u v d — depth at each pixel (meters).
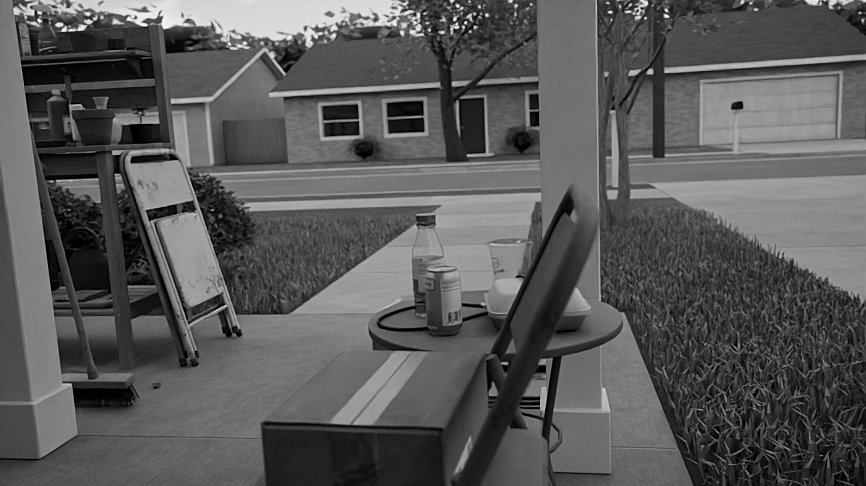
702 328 3.043
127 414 2.475
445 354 1.023
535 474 0.934
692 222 6.429
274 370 2.863
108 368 3.003
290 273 4.864
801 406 2.227
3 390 2.155
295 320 3.637
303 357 3.013
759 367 2.486
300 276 4.619
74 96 3.382
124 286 2.946
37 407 2.143
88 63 3.346
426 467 0.773
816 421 2.065
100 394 2.552
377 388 0.903
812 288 3.739
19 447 2.154
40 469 2.087
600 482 1.842
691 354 2.785
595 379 1.864
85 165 2.872
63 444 2.254
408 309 1.547
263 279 4.541
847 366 2.545
